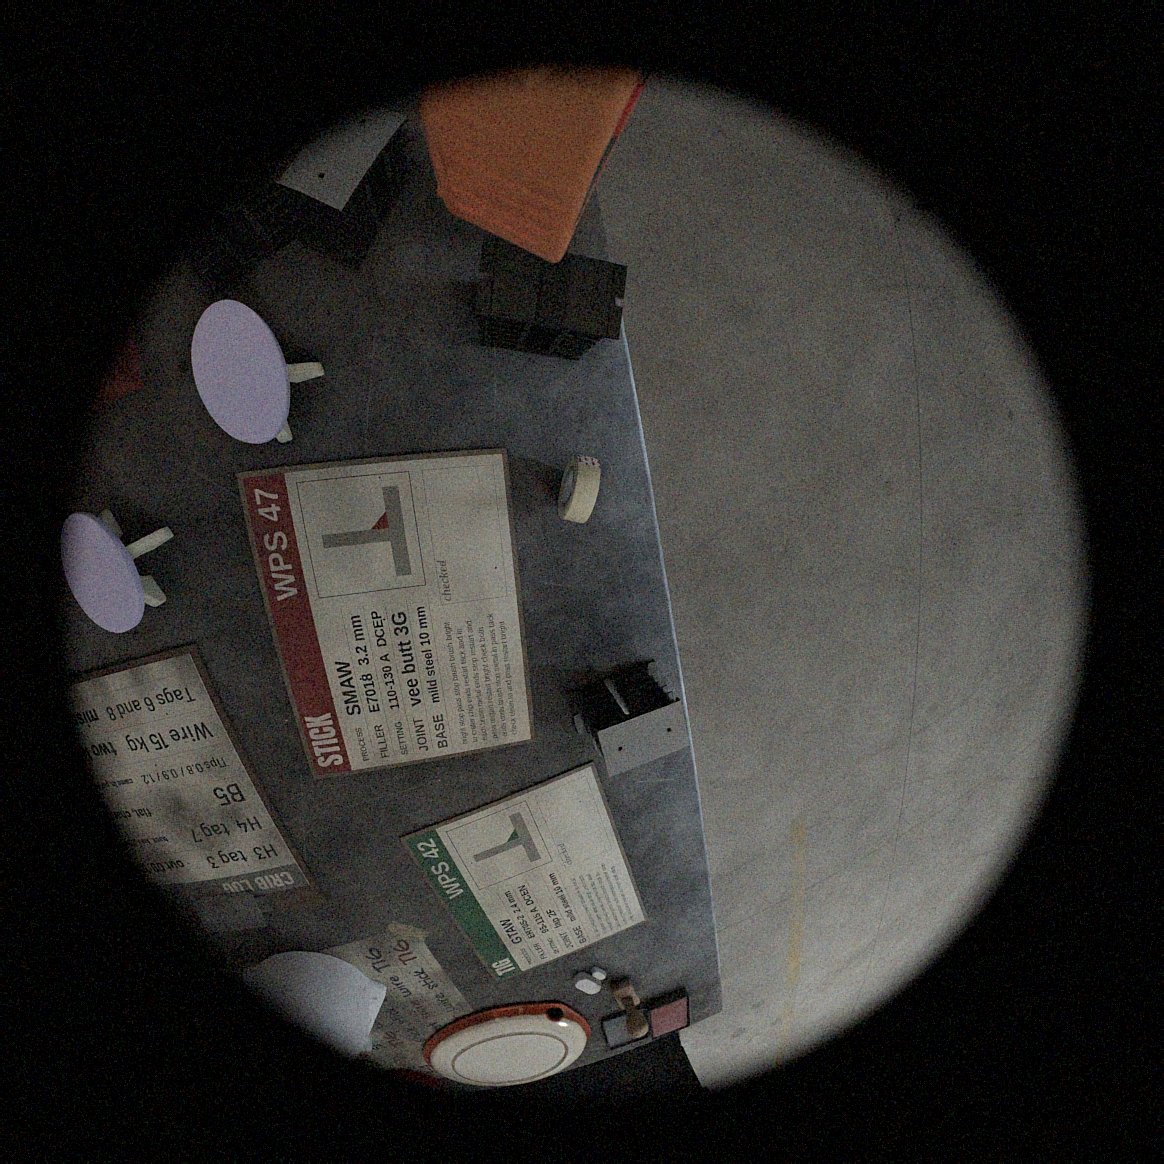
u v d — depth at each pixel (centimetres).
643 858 54.6
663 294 110.4
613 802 51.1
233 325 26.7
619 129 6.3
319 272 31.7
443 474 37.7
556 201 8.0
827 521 139.5
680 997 63.5
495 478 38.8
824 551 142.1
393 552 38.3
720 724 149.2
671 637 47.4
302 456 34.9
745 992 201.9
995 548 164.5
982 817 219.7
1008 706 196.3
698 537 129.8
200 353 26.6
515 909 51.6
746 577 137.2
